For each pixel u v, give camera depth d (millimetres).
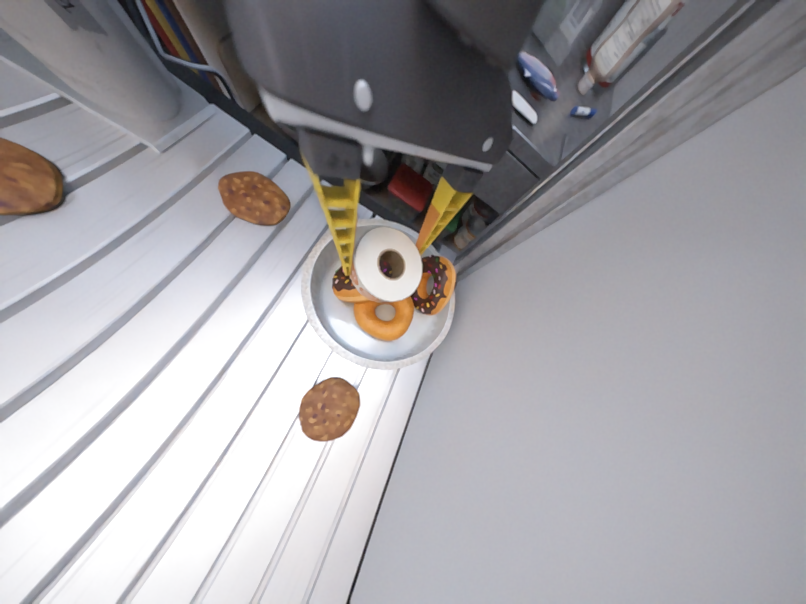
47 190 210
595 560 88
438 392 260
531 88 547
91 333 203
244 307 249
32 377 189
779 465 68
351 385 275
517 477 126
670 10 532
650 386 94
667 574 75
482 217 1140
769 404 72
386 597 186
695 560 72
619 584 81
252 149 290
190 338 234
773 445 69
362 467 265
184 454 208
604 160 151
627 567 81
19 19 190
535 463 120
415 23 54
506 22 53
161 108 244
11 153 206
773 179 97
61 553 180
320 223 307
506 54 59
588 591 87
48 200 209
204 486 217
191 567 199
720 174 111
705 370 84
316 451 249
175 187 248
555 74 614
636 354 102
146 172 242
